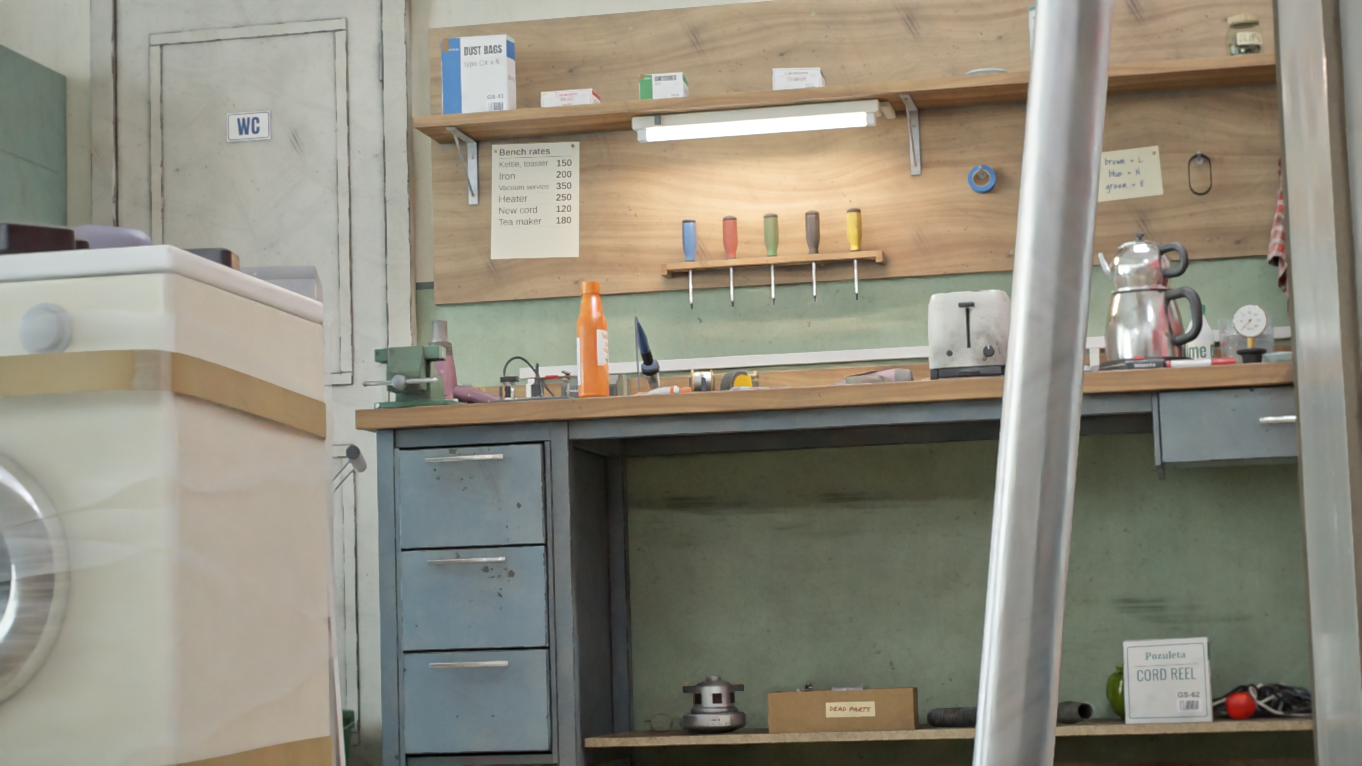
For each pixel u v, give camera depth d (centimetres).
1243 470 568.9
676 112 584.2
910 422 527.6
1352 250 33.1
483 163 608.8
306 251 614.7
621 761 584.1
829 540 585.9
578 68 606.3
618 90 603.8
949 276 586.3
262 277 485.2
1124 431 569.1
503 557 535.5
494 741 536.5
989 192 583.9
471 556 541.4
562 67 607.1
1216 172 574.1
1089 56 74.1
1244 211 572.0
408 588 543.4
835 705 533.9
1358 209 33.0
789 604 586.3
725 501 591.6
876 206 588.8
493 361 606.0
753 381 572.7
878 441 579.9
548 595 538.9
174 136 624.4
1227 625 566.4
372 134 614.2
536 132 601.5
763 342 593.5
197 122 623.5
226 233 619.2
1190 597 568.6
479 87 596.5
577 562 560.3
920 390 522.3
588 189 602.9
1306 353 45.1
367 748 599.7
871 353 586.3
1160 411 515.6
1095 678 571.0
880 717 532.4
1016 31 586.2
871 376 531.4
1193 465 548.6
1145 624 569.9
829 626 584.0
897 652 580.3
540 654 536.3
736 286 593.9
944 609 579.2
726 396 530.2
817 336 591.1
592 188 602.8
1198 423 513.9
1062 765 570.6
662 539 593.7
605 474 590.9
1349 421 32.9
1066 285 73.5
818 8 596.1
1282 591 564.7
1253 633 565.1
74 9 636.5
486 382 605.9
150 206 623.9
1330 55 33.4
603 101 604.3
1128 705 526.9
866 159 590.3
